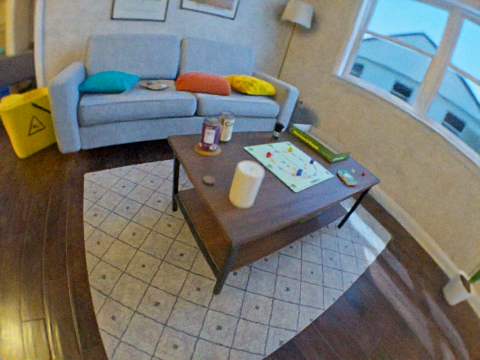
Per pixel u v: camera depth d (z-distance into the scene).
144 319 0.607
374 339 0.693
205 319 0.673
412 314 0.812
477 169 0.868
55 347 0.394
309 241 1.111
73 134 0.919
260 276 0.876
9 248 0.554
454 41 0.772
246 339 0.644
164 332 0.593
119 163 1.234
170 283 0.749
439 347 0.622
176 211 1.050
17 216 0.685
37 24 0.731
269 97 1.795
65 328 0.464
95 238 0.787
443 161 1.122
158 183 1.177
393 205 1.572
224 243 0.793
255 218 0.543
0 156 0.912
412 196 1.409
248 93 1.493
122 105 1.007
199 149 0.734
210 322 0.668
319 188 0.742
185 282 0.770
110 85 0.972
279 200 0.627
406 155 1.399
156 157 1.382
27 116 0.884
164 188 1.158
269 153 0.801
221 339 0.626
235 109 1.457
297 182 0.727
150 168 1.265
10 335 0.319
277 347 0.636
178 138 0.776
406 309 0.839
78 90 0.913
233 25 1.696
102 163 1.189
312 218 1.037
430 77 1.066
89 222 0.836
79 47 1.109
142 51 1.240
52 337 0.415
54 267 0.612
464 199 0.999
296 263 0.974
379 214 1.536
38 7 0.639
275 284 0.859
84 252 0.722
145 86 1.240
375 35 1.336
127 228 0.884
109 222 0.876
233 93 1.552
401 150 1.430
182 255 0.864
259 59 2.136
